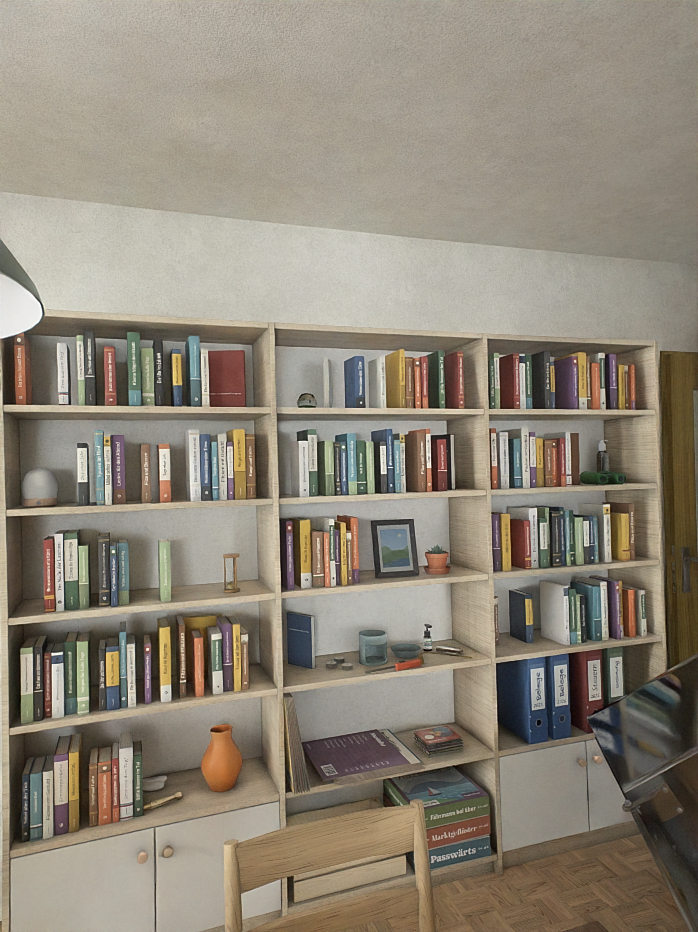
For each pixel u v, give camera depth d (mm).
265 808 2112
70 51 1467
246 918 2090
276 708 2153
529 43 1473
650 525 2701
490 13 1373
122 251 2290
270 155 1948
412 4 1340
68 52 1470
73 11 1344
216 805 2072
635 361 2758
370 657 2417
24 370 1930
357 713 2541
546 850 2499
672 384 2932
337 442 2237
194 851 2037
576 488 2532
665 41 1487
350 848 1237
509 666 2575
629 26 1432
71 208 2237
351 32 1418
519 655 2439
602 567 2569
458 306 2732
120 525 2256
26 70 1533
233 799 2105
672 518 2938
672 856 1519
